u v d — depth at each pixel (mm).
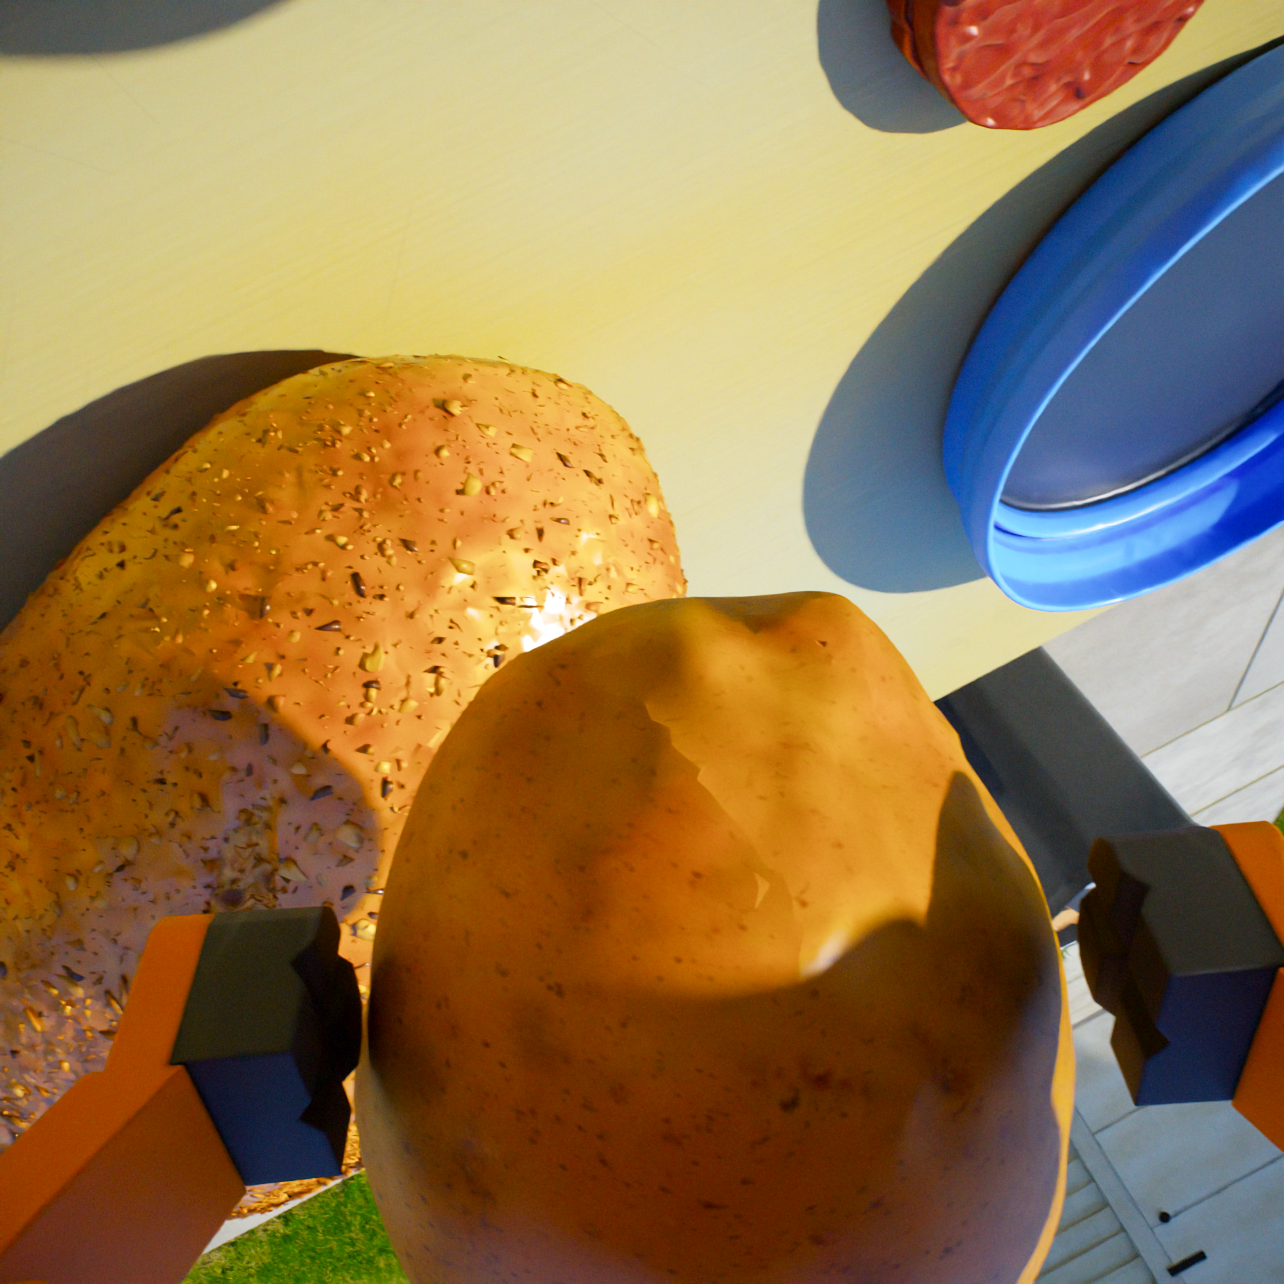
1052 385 292
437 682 198
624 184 238
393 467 200
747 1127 97
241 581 198
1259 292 352
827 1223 99
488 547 200
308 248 220
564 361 268
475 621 199
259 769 197
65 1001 218
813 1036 98
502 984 103
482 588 199
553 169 229
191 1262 105
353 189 215
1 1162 92
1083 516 409
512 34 205
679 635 117
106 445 234
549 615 204
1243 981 99
